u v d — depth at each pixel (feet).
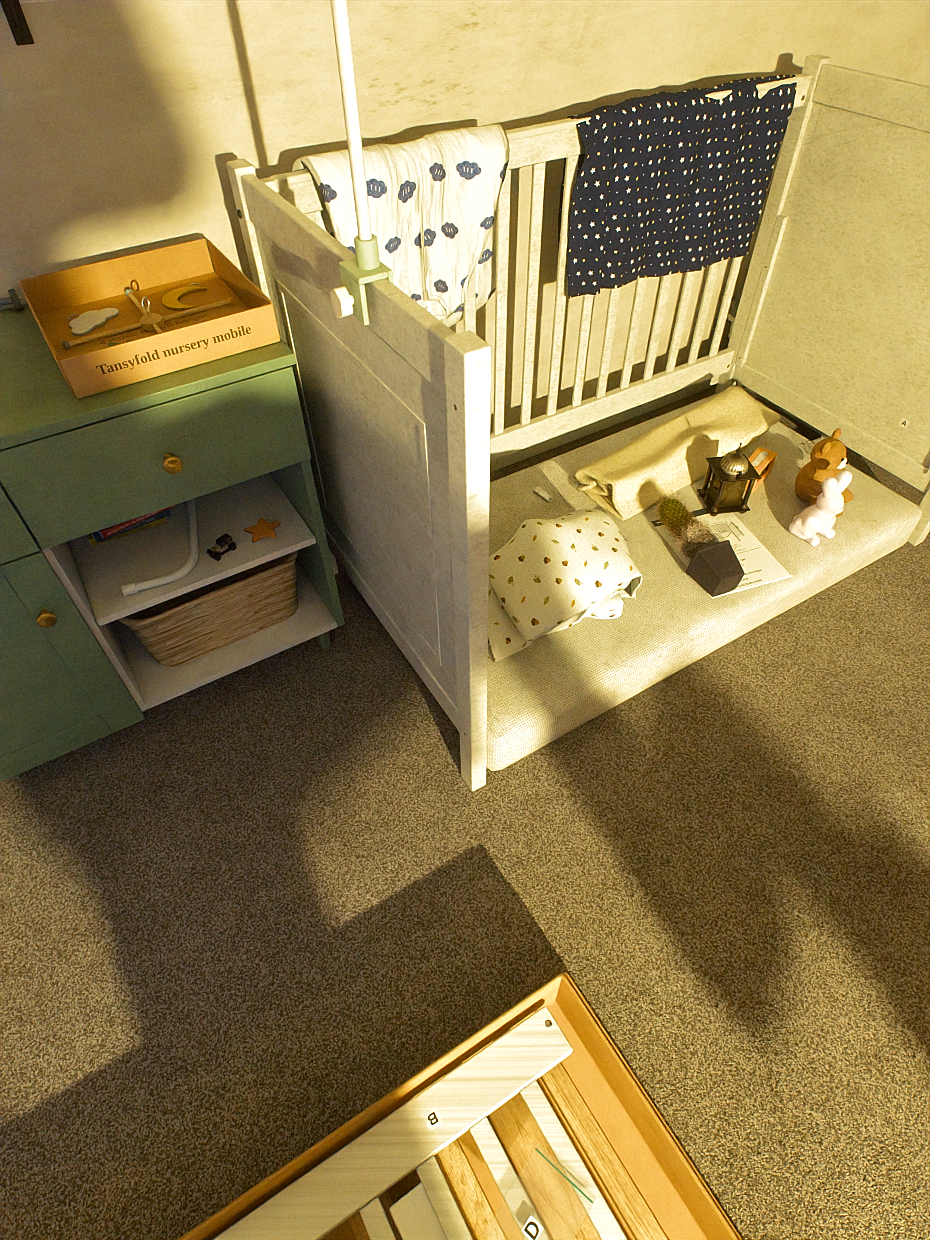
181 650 4.824
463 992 3.845
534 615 4.509
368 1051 3.666
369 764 4.791
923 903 4.124
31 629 3.845
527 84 4.778
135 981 3.907
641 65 5.112
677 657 5.013
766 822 4.472
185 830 4.493
